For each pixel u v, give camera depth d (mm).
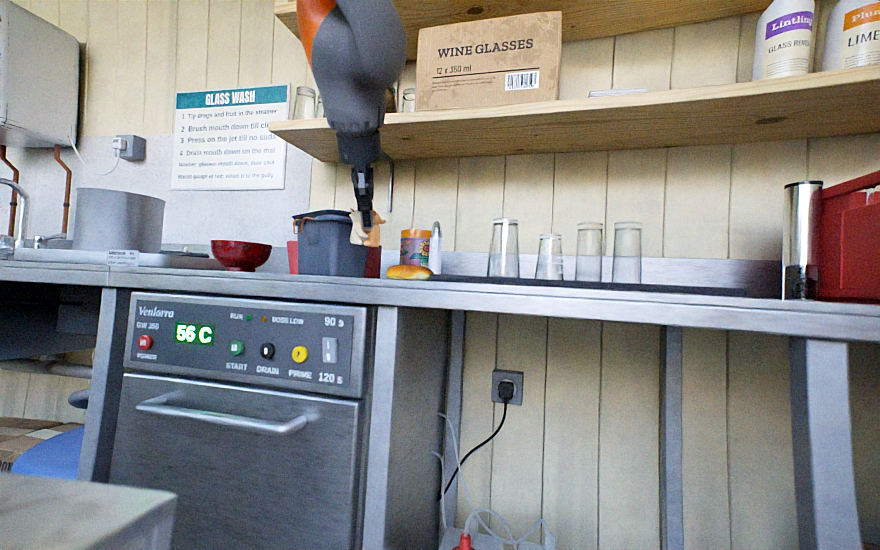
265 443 644
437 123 958
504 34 915
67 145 1590
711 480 987
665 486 961
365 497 637
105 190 1029
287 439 634
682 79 1053
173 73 1533
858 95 779
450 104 940
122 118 1589
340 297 618
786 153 984
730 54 1029
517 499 1105
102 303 773
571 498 1068
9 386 1655
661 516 1012
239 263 815
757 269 971
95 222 1024
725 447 983
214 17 1493
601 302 514
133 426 718
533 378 1110
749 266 975
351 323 613
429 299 578
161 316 715
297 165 1360
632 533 1026
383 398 608
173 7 1547
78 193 1043
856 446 924
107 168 1591
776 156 989
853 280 718
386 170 1271
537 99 890
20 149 1714
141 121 1563
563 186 1118
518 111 890
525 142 1051
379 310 618
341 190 1311
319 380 623
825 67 864
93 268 759
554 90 882
